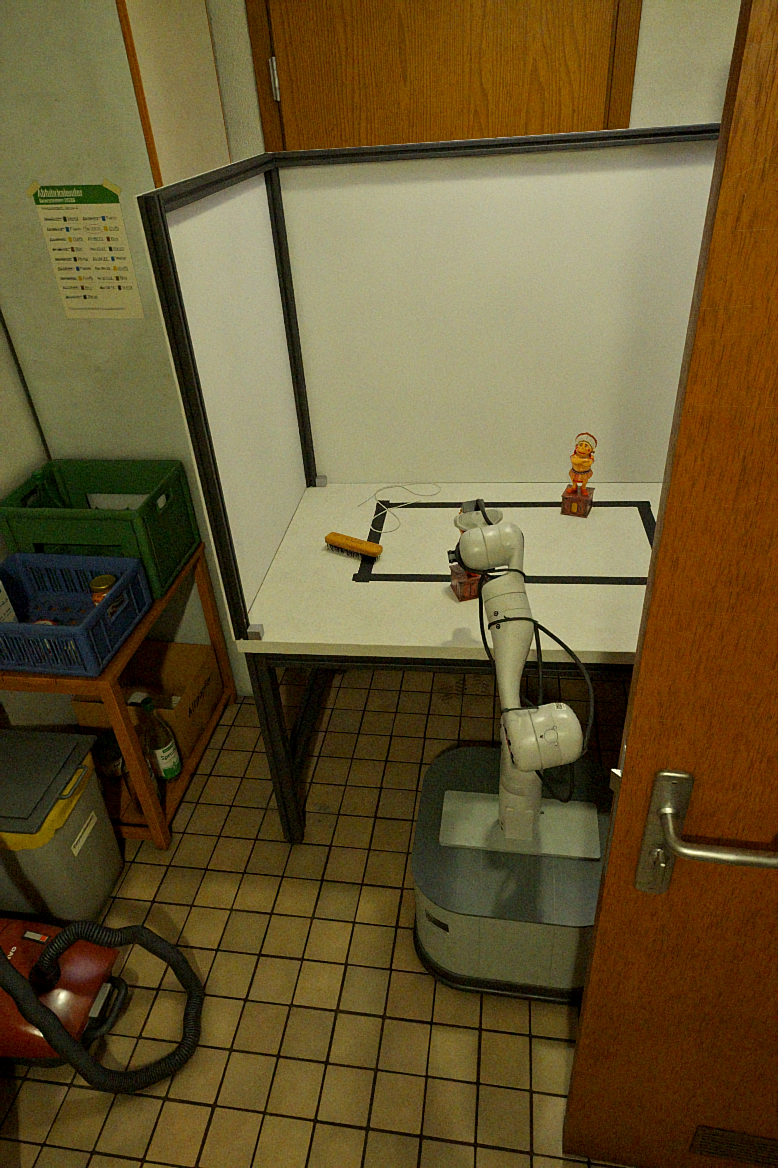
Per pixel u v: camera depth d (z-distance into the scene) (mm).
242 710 2525
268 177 1814
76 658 1714
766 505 649
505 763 1545
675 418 646
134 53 1574
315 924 1863
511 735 1105
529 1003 1676
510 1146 1457
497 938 1571
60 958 1629
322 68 1993
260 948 1822
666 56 1894
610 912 1003
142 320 1889
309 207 1866
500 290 1920
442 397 2096
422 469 2226
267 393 1866
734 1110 1228
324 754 2334
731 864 810
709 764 825
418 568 1857
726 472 639
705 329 579
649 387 2011
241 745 2389
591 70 1910
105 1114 1547
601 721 2379
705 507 660
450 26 1903
